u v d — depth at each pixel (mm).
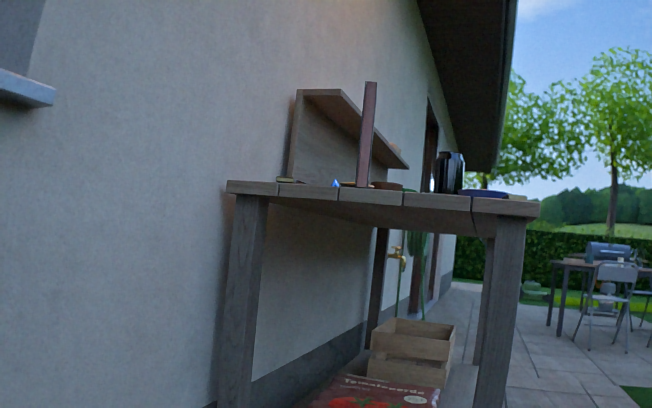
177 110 829
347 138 1691
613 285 6044
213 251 991
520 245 811
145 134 754
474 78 4449
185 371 916
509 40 3848
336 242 1807
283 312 1377
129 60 693
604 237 10895
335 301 1863
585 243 11039
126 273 738
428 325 2074
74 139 609
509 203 795
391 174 2680
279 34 1186
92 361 668
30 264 552
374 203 874
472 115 5738
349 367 1917
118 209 710
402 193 860
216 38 918
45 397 575
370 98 898
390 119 2540
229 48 969
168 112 805
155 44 746
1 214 504
